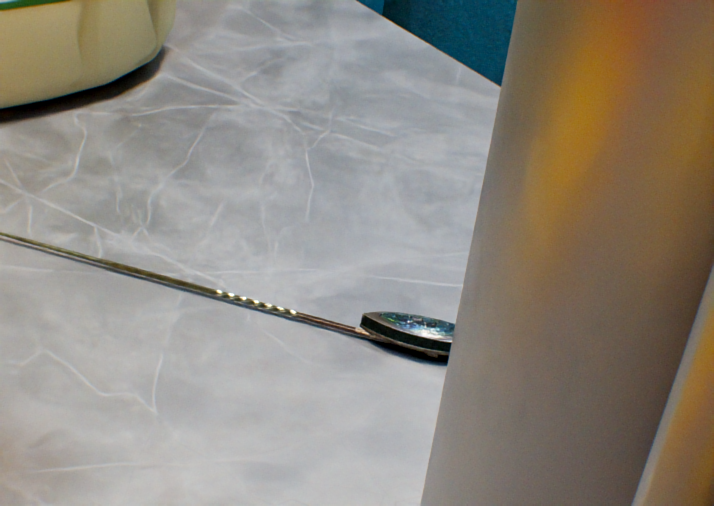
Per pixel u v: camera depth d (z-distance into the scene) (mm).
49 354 253
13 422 237
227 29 377
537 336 135
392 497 236
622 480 129
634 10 114
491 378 145
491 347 144
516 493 142
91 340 259
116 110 331
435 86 367
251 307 275
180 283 275
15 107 325
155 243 288
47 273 274
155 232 291
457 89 367
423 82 368
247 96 347
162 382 252
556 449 135
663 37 112
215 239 292
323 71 364
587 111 122
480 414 148
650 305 120
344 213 308
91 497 225
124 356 256
